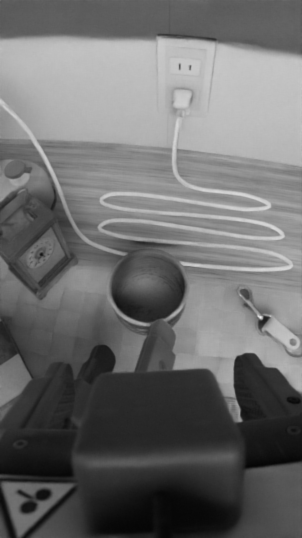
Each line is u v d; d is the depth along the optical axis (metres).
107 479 0.055
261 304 0.453
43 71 0.415
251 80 0.387
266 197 0.526
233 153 0.511
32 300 0.462
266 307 0.451
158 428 0.062
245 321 0.444
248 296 0.443
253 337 0.435
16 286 0.469
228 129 0.468
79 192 0.537
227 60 0.368
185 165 0.521
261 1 0.297
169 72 0.389
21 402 0.131
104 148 0.512
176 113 0.398
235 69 0.377
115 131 0.506
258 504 0.064
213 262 0.481
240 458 0.056
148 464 0.055
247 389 0.157
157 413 0.067
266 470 0.074
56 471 0.078
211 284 0.466
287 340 0.411
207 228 0.504
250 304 0.436
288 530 0.056
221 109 0.438
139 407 0.070
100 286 0.469
